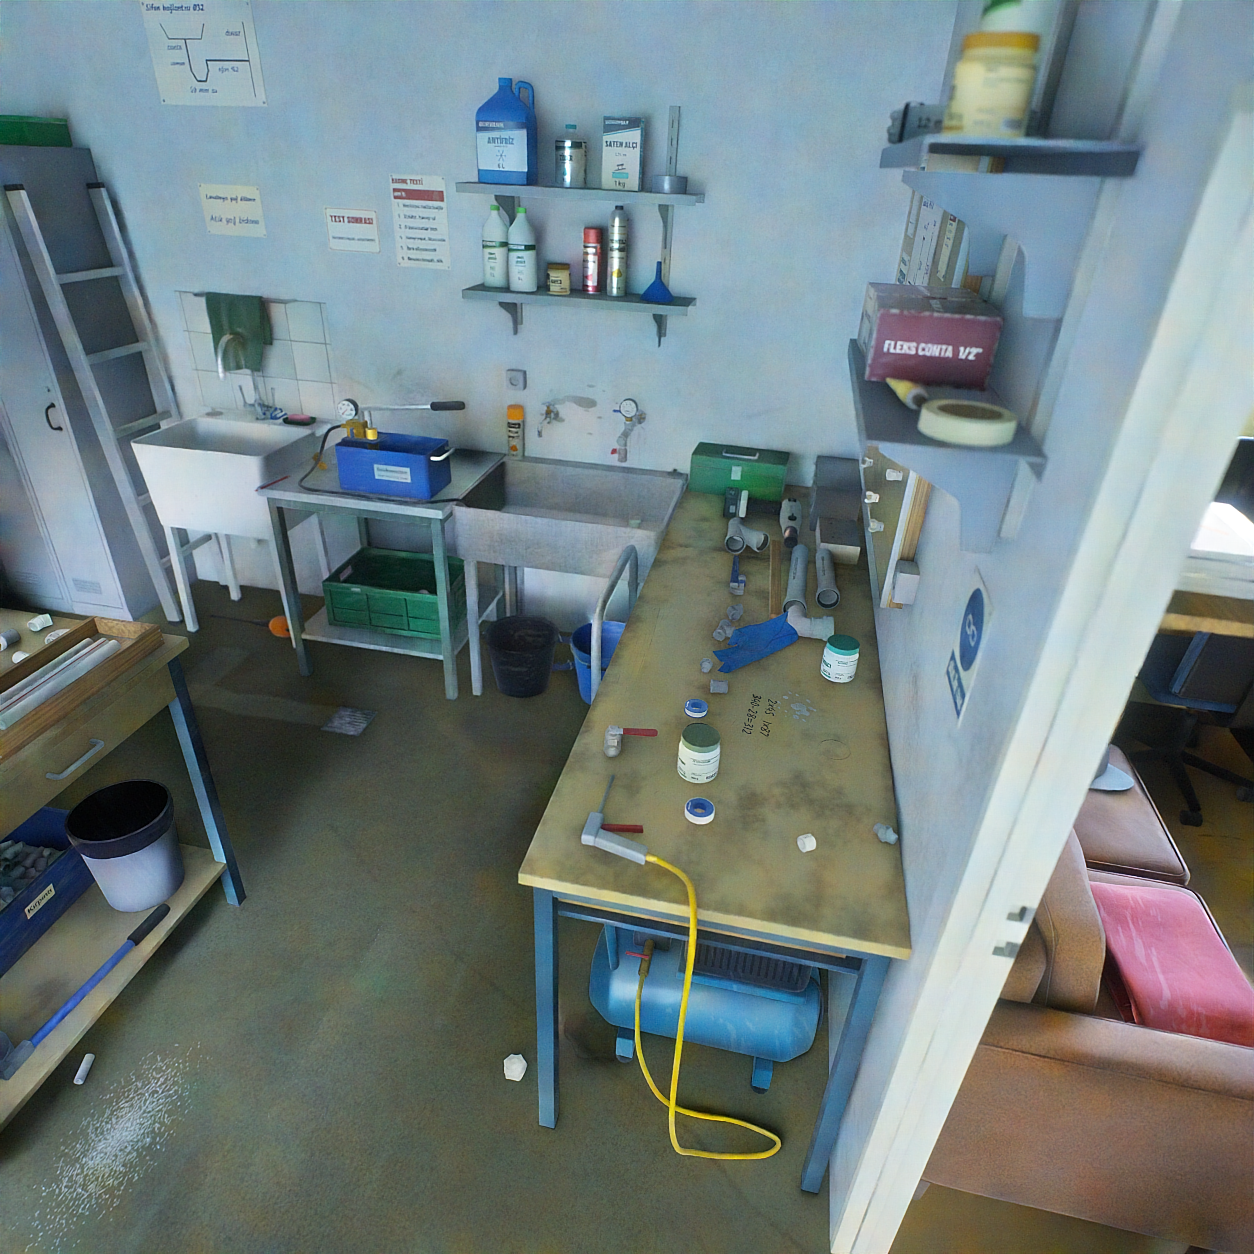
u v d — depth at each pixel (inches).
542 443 126.37
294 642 133.12
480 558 111.37
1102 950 54.09
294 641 133.01
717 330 112.81
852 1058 56.81
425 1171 66.39
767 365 113.70
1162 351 28.51
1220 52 26.40
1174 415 28.99
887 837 56.83
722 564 96.00
